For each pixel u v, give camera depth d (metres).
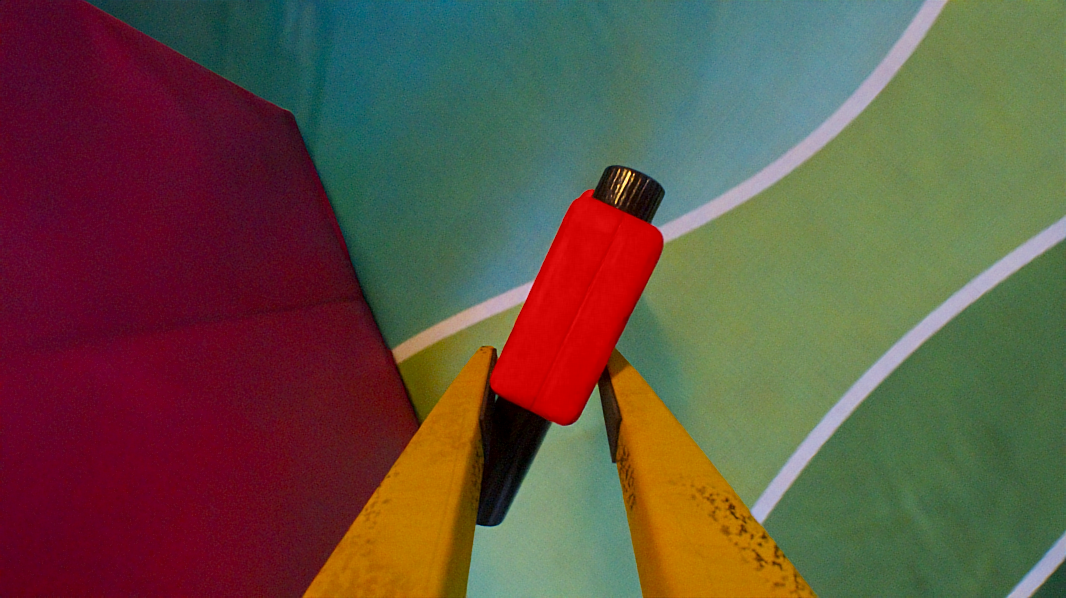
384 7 0.248
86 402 0.103
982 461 0.243
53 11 0.135
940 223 0.232
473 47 0.246
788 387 0.249
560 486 0.267
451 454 0.086
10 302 0.098
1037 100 0.222
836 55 0.229
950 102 0.226
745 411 0.252
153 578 0.101
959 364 0.239
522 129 0.248
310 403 0.176
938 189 0.231
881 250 0.237
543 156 0.248
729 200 0.241
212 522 0.118
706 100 0.237
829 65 0.230
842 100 0.231
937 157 0.229
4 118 0.109
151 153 0.149
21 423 0.090
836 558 0.256
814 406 0.248
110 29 0.152
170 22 0.260
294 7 0.253
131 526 0.101
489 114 0.249
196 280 0.147
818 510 0.254
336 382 0.200
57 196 0.114
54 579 0.086
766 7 0.230
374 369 0.238
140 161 0.143
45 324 0.102
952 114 0.227
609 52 0.239
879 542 0.253
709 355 0.251
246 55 0.258
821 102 0.232
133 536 0.101
